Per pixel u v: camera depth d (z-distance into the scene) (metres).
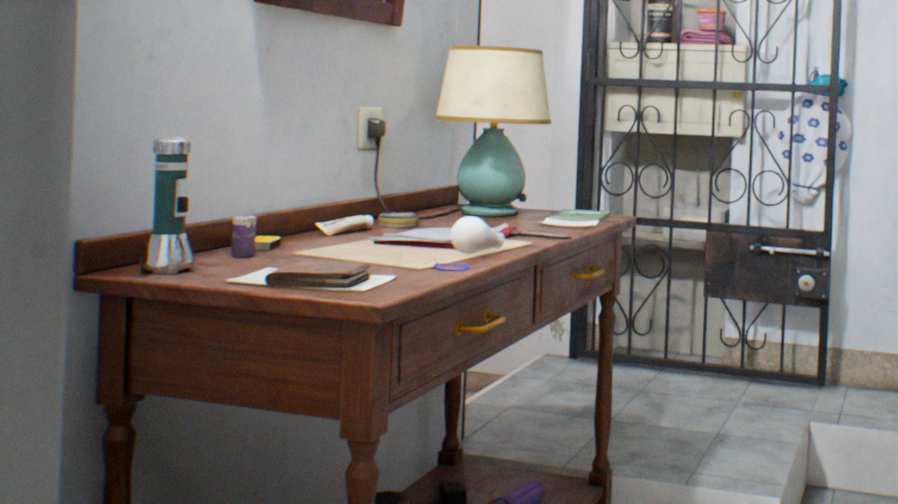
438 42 2.291
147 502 1.470
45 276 0.435
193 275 1.329
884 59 3.146
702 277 3.474
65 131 0.442
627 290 3.543
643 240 3.346
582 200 3.343
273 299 1.229
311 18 1.813
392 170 2.115
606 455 2.220
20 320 0.424
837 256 3.180
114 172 1.384
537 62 2.143
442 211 2.186
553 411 2.772
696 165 3.482
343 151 1.932
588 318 3.390
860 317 3.160
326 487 1.923
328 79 1.873
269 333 1.268
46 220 0.435
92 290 1.298
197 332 1.295
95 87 1.346
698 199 3.479
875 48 3.153
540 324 1.781
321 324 1.249
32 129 0.426
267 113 1.702
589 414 2.758
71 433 1.331
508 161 2.137
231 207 1.623
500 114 2.066
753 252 3.134
